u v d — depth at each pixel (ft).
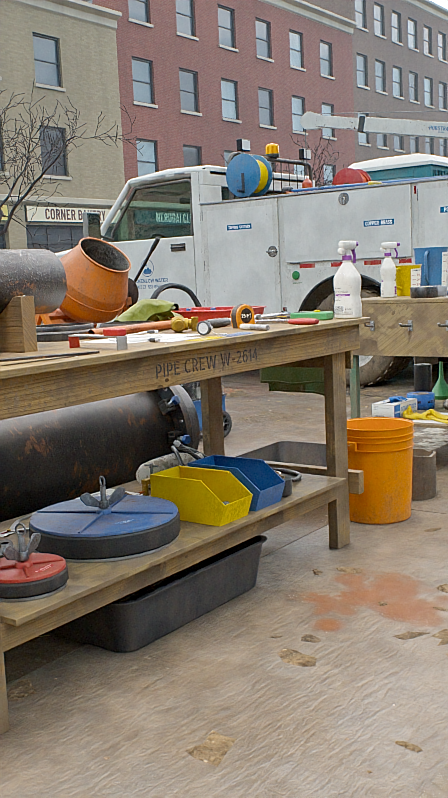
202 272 27.338
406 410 14.364
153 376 7.413
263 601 8.820
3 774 5.932
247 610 8.605
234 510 8.544
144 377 7.324
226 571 8.713
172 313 10.231
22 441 9.572
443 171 35.458
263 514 8.815
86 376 6.795
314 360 10.666
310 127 29.549
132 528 7.595
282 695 6.850
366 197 23.090
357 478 10.396
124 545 7.539
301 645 7.745
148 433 11.073
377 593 8.877
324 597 8.837
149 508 8.224
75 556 7.530
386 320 13.594
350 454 11.274
